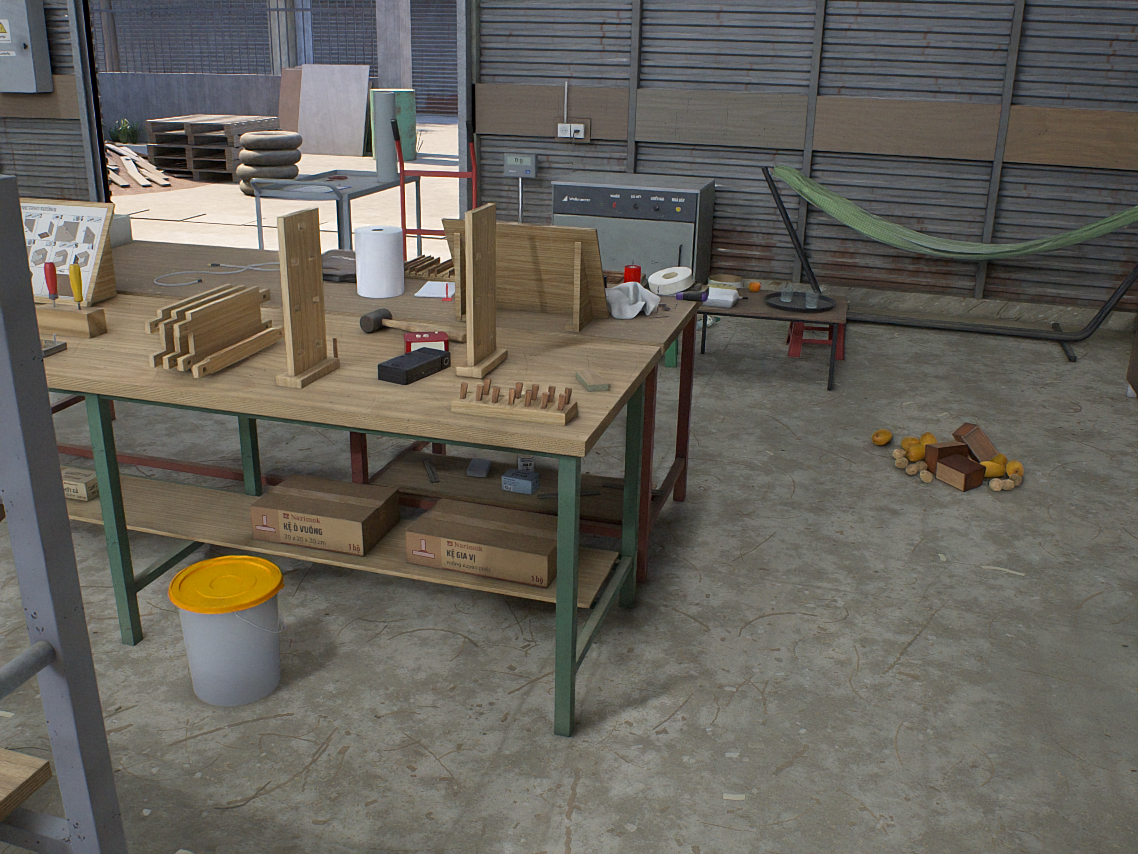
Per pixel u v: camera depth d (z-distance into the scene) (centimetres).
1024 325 632.0
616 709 263.5
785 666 282.8
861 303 664.4
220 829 219.9
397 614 304.4
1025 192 622.3
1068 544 354.5
